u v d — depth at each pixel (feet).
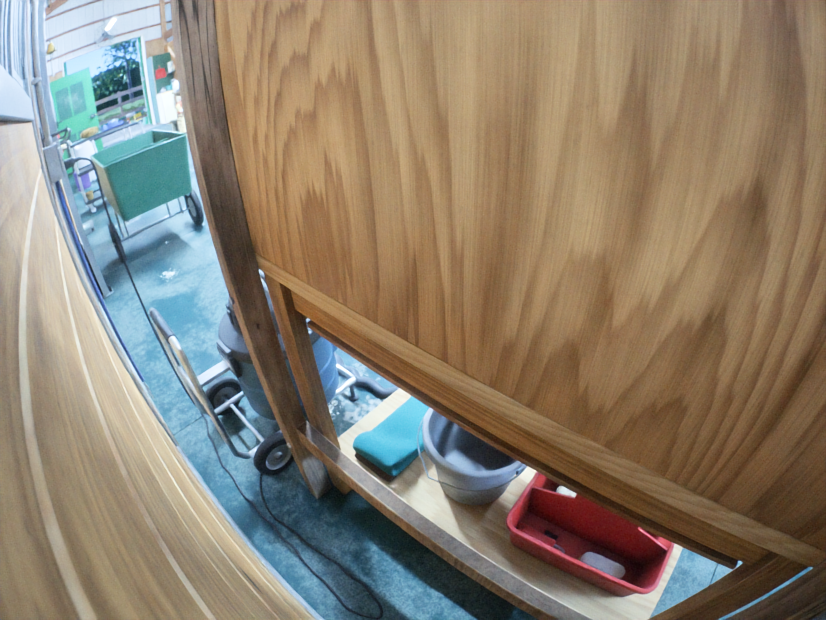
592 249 0.976
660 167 0.762
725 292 0.774
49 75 19.258
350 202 1.533
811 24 0.357
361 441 3.535
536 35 0.788
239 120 1.822
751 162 0.611
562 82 0.814
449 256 1.326
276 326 3.788
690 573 2.872
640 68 0.680
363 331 1.929
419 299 1.533
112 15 21.337
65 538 0.250
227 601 0.723
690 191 0.739
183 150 7.580
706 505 1.034
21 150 1.095
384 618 2.890
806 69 0.423
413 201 1.314
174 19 1.433
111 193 6.878
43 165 2.144
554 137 0.900
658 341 0.955
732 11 0.474
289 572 3.219
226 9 1.471
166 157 7.330
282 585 2.894
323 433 3.313
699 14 0.528
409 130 1.179
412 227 1.375
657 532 1.446
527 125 0.930
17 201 0.792
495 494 3.112
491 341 1.381
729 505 0.964
